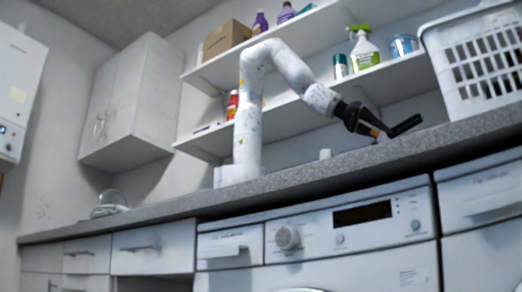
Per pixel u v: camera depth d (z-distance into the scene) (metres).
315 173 0.826
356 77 1.320
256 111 1.184
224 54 1.808
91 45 2.633
